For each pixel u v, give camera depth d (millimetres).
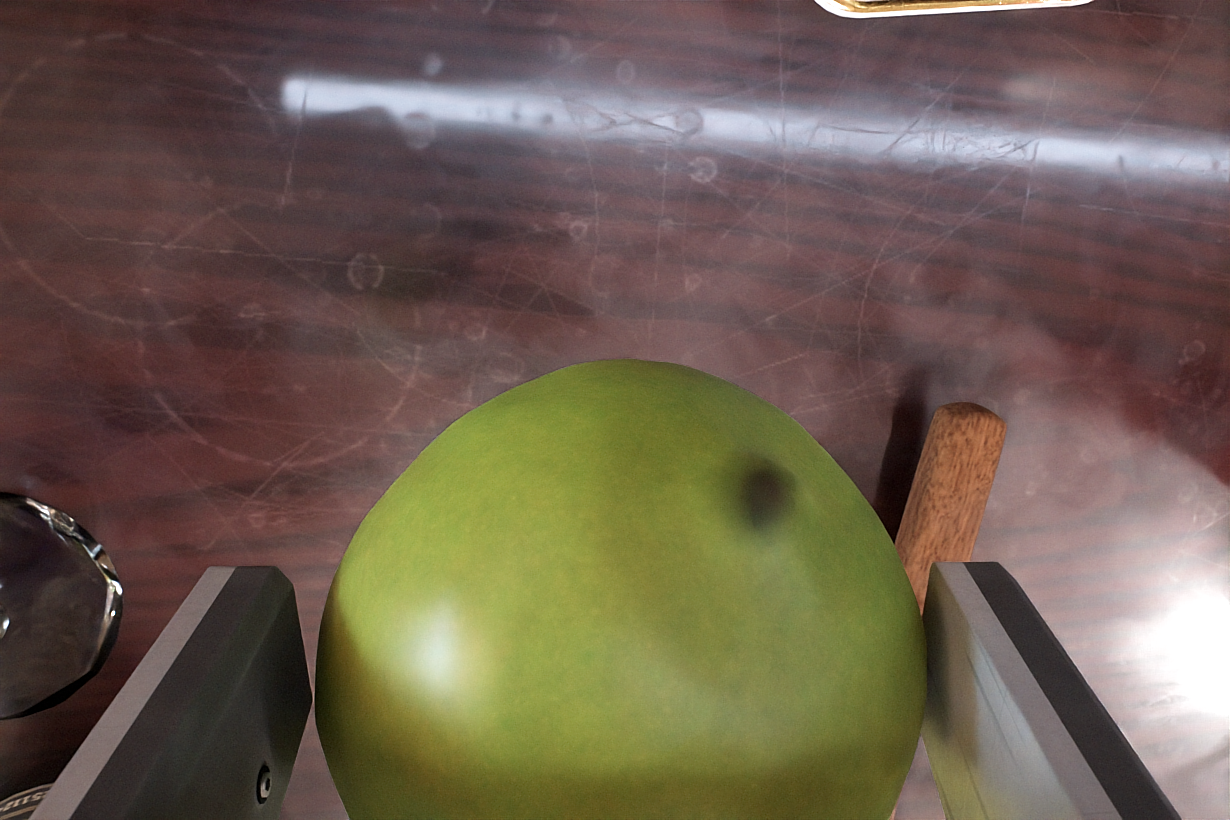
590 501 98
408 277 228
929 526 251
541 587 95
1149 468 283
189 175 214
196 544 230
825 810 98
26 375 215
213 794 93
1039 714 92
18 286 211
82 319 215
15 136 205
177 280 218
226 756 96
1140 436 280
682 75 232
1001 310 263
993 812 99
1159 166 264
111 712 92
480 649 94
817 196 245
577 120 229
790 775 96
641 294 241
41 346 214
